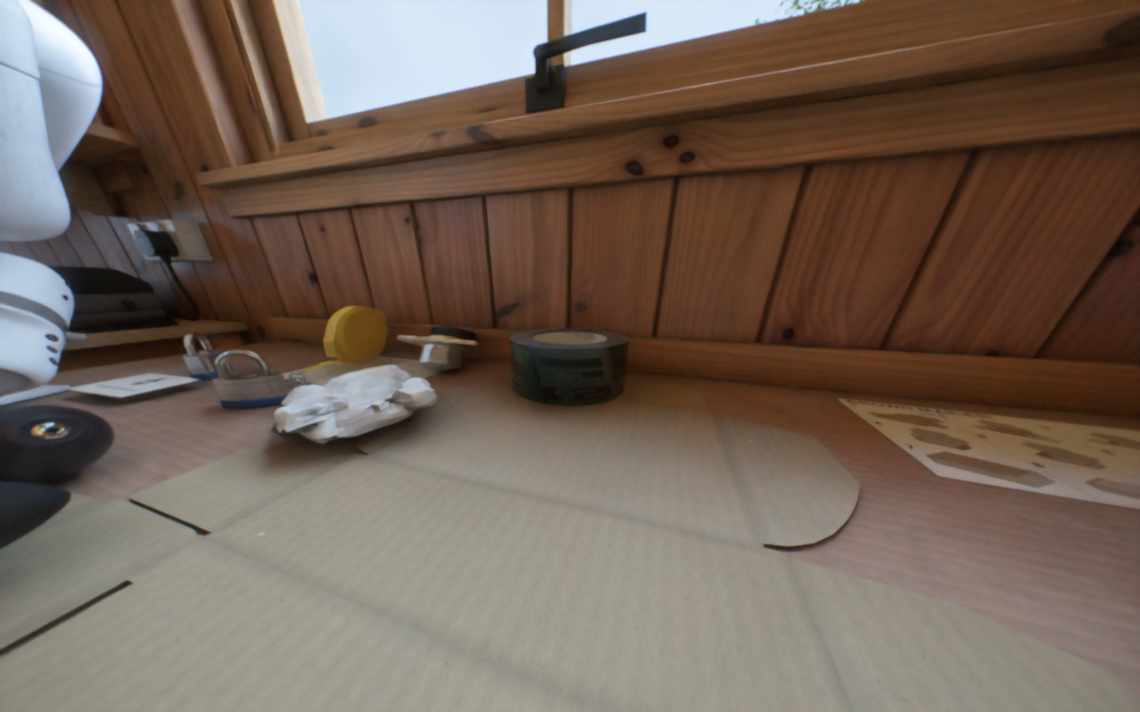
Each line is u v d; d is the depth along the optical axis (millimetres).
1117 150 223
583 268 376
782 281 318
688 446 210
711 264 332
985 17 232
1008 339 281
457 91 386
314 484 169
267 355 473
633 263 356
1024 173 241
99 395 304
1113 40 191
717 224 316
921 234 272
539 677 87
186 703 81
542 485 169
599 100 321
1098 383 261
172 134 497
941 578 119
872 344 315
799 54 265
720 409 277
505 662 90
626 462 191
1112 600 111
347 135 428
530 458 194
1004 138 230
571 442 214
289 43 435
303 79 456
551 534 136
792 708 80
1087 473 185
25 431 152
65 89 242
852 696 83
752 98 251
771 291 327
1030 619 104
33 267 224
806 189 284
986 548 132
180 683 85
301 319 550
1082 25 192
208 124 451
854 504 155
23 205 194
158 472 182
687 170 296
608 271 368
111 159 536
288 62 439
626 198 332
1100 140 224
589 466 186
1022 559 127
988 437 228
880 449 211
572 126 297
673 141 291
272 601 107
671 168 300
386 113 424
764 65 274
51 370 194
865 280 296
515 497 159
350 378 248
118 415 259
